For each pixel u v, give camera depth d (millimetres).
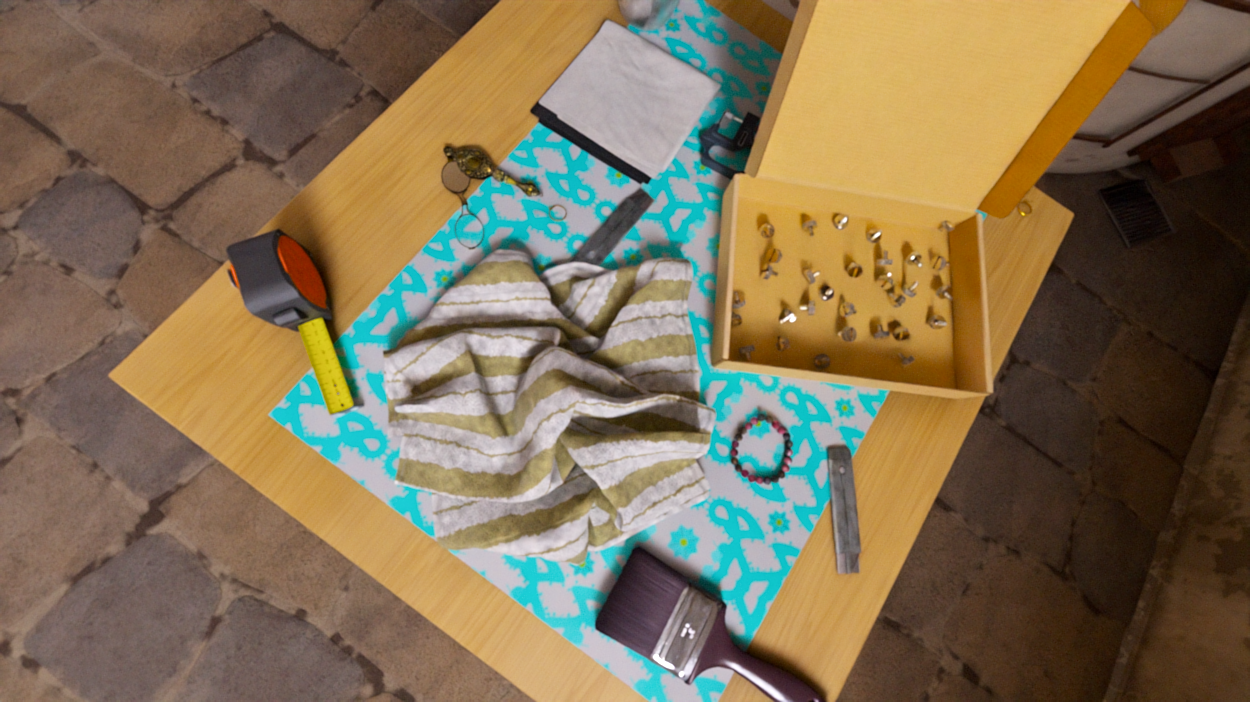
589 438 411
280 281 390
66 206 1145
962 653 1160
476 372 424
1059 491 1278
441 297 477
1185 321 1443
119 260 1133
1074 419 1329
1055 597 1216
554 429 389
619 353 455
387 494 433
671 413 454
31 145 1168
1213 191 1565
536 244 500
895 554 474
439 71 531
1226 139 1429
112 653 970
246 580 1023
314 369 435
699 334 499
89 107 1203
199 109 1238
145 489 1038
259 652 999
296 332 454
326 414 441
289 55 1295
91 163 1177
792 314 496
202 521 1038
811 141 467
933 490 492
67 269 1119
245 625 1006
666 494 442
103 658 967
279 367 446
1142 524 1285
